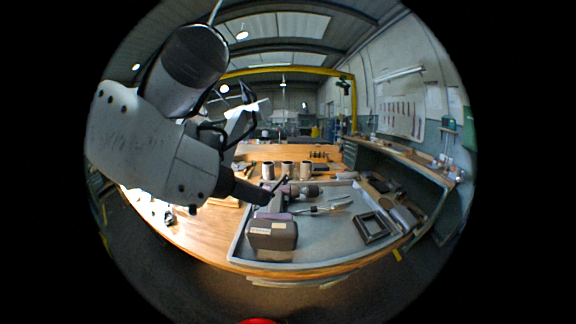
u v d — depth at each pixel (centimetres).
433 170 34.4
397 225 16.5
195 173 7.9
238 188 13.6
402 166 118.2
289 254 18.8
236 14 89.2
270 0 56.2
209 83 9.9
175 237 16.6
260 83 597.9
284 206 35.4
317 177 55.5
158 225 17.0
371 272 39.8
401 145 118.9
